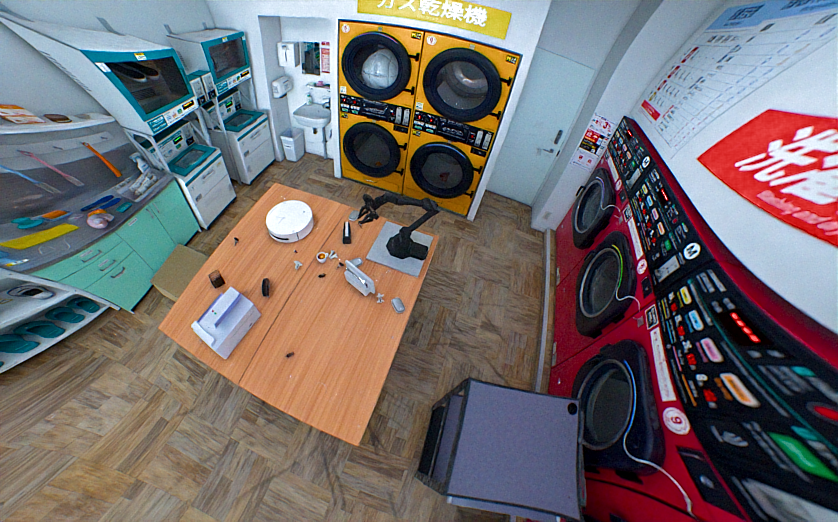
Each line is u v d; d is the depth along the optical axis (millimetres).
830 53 1029
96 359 1920
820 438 712
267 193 2292
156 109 1875
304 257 1952
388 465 1836
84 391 1791
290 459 1757
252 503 1529
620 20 1881
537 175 3410
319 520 1527
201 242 2821
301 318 1683
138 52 1663
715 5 1532
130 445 1629
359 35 2158
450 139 2732
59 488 1531
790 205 890
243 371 1430
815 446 714
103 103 1819
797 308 856
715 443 829
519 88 2144
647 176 1608
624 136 2032
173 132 2313
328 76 2967
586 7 1892
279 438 1841
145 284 2241
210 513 1476
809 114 973
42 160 1743
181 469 1581
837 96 953
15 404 1753
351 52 2314
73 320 1944
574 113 2649
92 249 1732
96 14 1780
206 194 2680
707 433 848
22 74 1638
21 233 1686
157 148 2016
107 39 1702
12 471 1581
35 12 1643
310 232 2090
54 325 1921
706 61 1414
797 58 1088
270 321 1641
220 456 1665
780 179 936
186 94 2151
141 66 1842
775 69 1122
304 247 2003
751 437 778
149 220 2117
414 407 2137
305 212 2079
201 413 1820
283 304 1721
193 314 1572
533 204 3739
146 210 2054
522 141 3157
